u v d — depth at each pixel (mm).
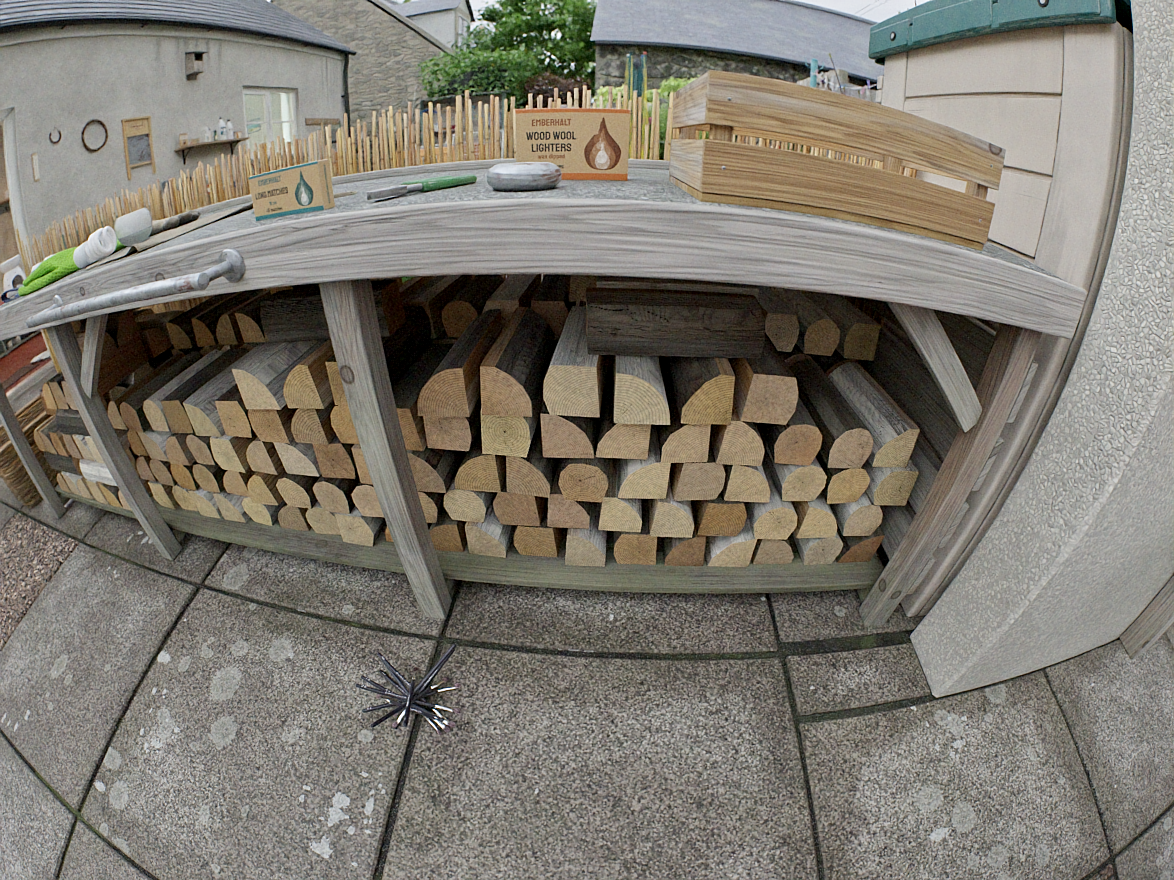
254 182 428
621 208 366
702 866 438
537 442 746
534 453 721
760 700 655
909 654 694
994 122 478
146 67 1955
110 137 1914
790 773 544
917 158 360
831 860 417
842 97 336
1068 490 412
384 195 450
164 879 266
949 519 594
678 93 492
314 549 805
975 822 401
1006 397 472
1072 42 255
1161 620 470
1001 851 340
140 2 1628
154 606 690
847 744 571
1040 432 508
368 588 825
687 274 395
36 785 249
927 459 683
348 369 502
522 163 475
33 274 437
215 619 705
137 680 542
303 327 665
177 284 336
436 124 5992
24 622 517
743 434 653
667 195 439
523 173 431
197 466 767
